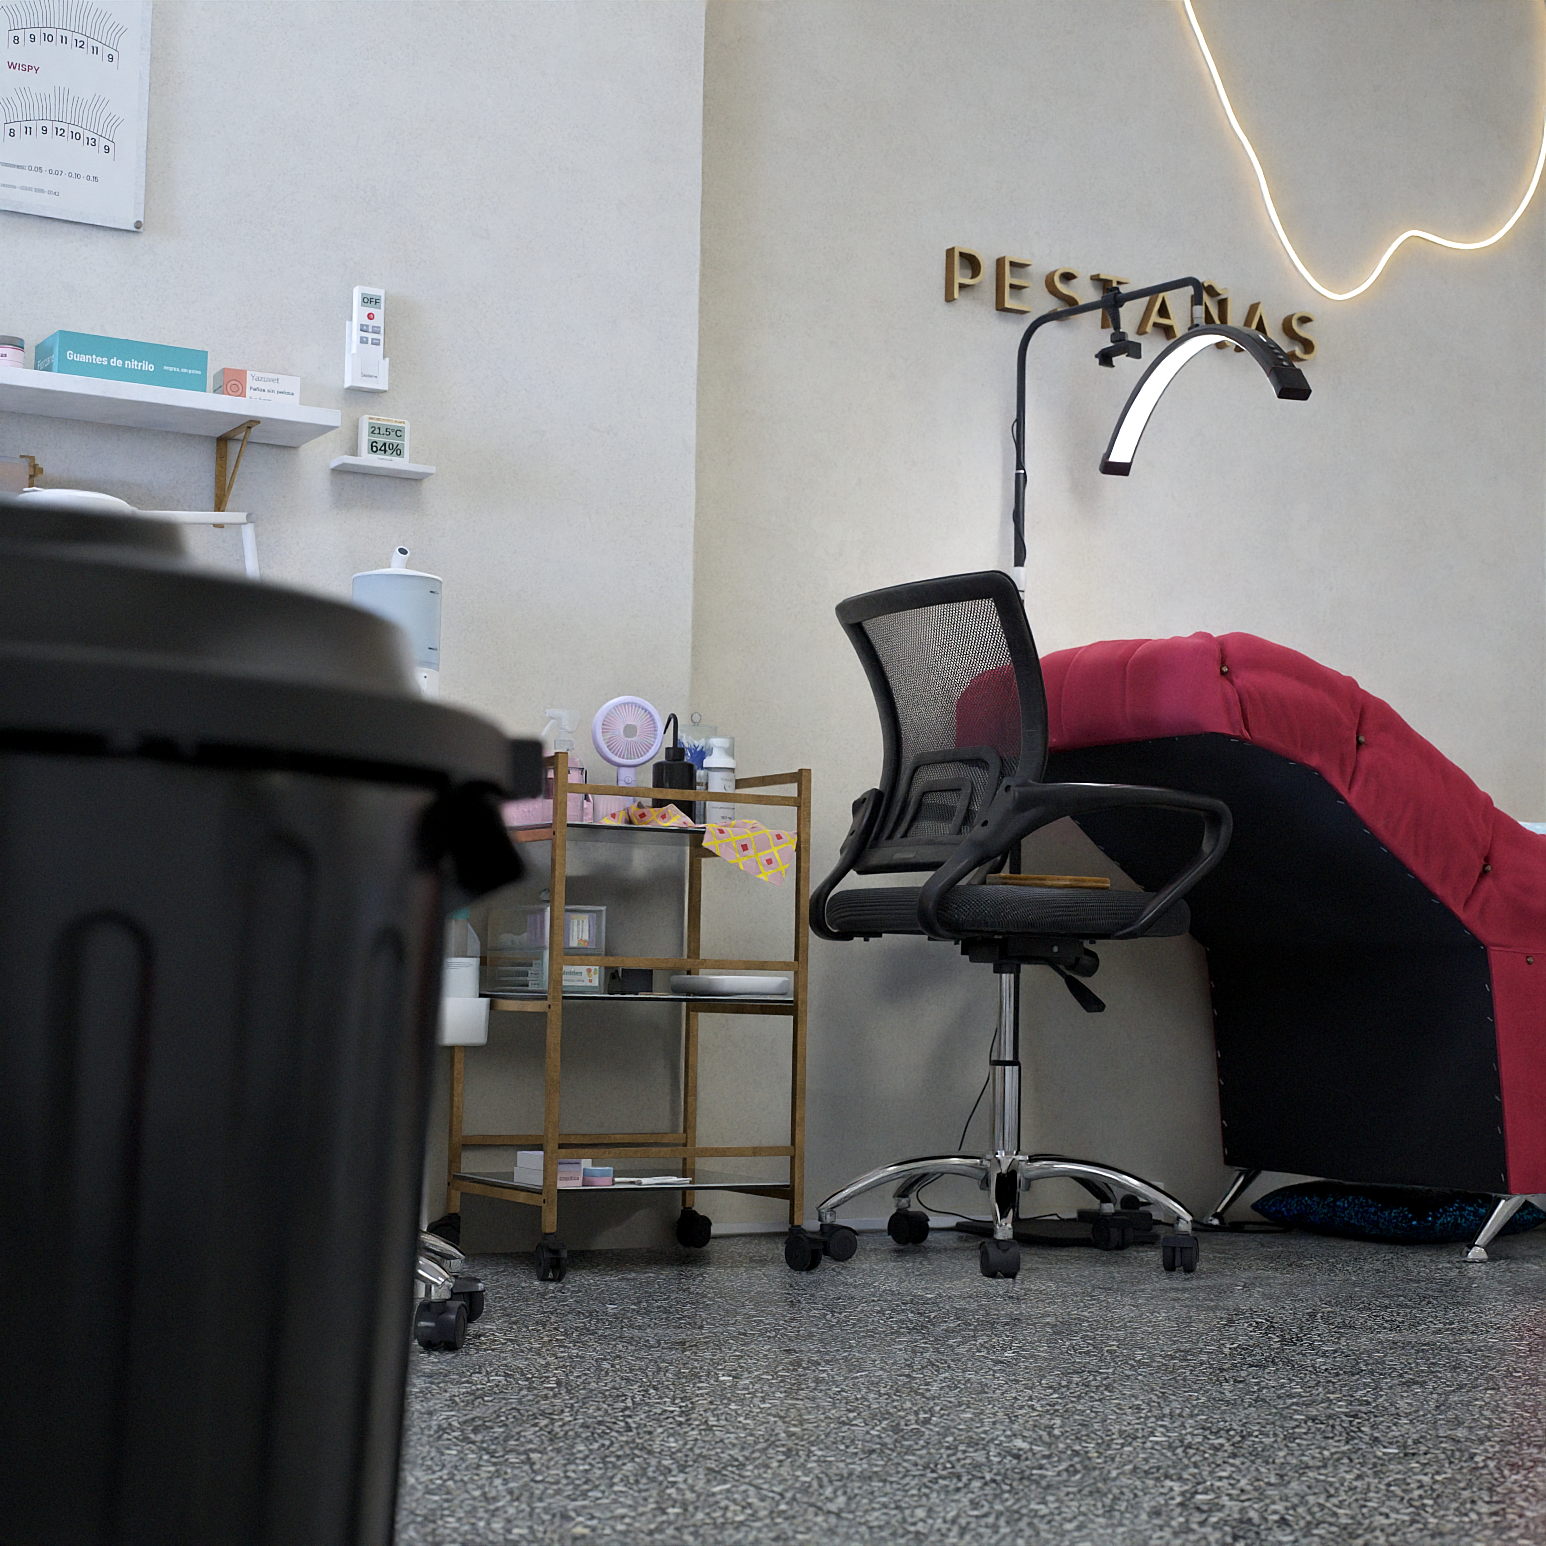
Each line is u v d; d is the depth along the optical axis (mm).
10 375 3660
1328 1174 4661
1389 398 5329
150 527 986
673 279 4394
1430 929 4364
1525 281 5538
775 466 4609
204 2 4021
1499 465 5468
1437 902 4272
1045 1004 4822
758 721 4561
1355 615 5248
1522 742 5452
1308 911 4552
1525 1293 3837
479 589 4186
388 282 4142
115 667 897
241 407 3822
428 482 4154
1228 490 5108
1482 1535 2074
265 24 4067
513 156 4262
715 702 4521
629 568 4320
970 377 4825
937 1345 3136
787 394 4630
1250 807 4364
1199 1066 4988
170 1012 927
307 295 4074
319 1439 986
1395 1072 4513
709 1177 4057
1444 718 5349
